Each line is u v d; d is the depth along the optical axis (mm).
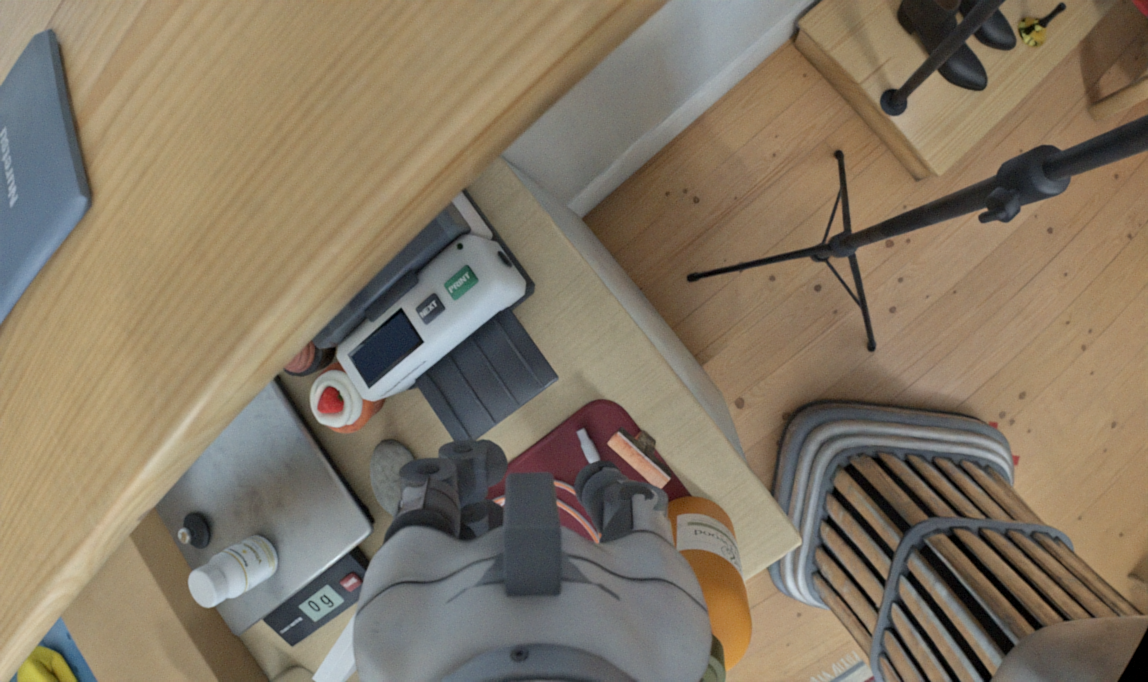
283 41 113
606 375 525
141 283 127
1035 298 1097
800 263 1265
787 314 1277
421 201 113
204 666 613
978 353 1143
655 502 210
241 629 624
